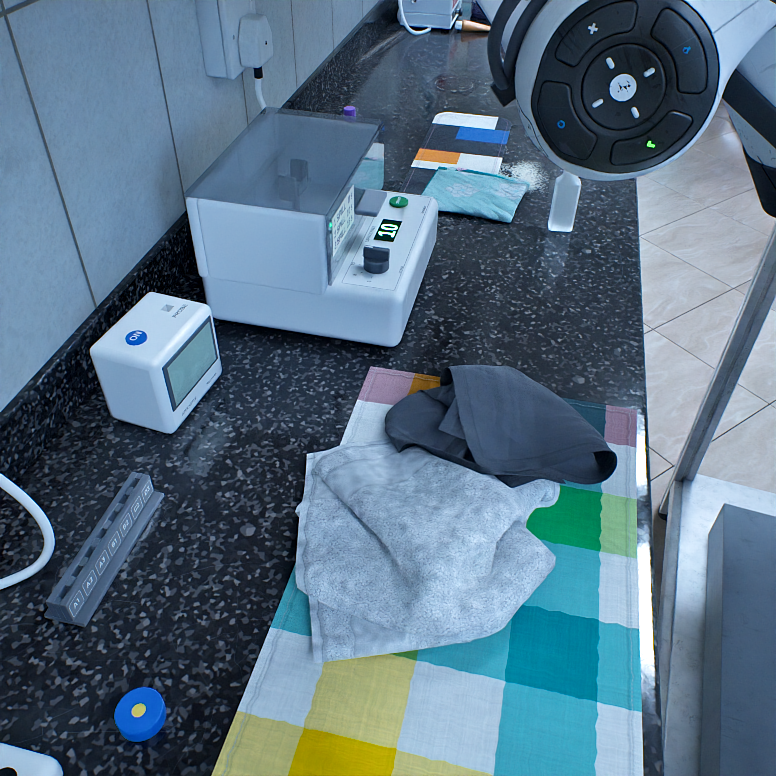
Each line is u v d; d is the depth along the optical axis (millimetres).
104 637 507
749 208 2841
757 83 316
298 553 540
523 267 872
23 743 453
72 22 595
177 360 624
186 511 590
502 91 404
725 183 2999
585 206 989
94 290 688
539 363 738
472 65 1409
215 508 593
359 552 532
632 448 650
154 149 752
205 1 779
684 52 270
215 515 588
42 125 581
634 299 826
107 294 711
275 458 635
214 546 565
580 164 308
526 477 603
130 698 463
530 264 877
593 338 770
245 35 815
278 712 469
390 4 1588
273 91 1040
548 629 516
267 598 532
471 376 671
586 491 612
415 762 447
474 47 1491
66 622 514
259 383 708
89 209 660
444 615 478
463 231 933
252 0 833
